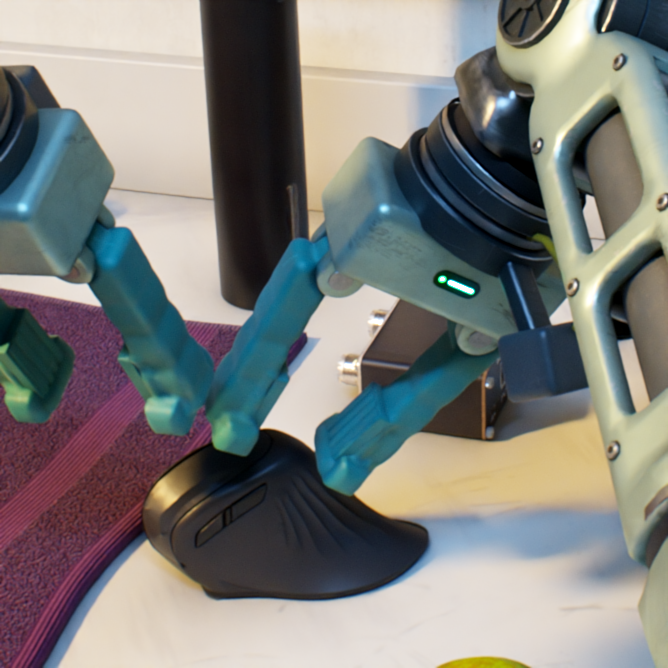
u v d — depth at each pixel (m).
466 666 0.583
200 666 0.666
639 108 0.527
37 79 0.585
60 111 0.560
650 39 0.573
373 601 0.705
